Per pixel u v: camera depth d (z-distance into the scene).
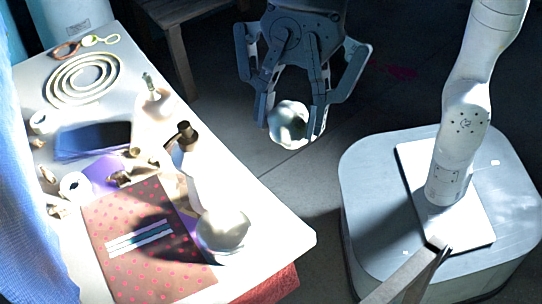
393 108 1.564
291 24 0.390
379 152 1.008
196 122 0.719
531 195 0.821
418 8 2.227
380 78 1.731
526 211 0.783
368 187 0.910
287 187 1.252
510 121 1.433
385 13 2.199
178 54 1.515
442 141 0.737
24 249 0.246
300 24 0.388
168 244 0.484
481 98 0.688
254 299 0.499
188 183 0.507
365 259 0.734
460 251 0.714
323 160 1.353
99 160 0.620
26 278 0.214
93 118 0.717
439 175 0.788
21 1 1.483
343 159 0.995
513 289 0.831
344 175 0.948
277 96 1.661
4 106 0.431
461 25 2.054
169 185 0.585
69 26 1.316
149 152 0.647
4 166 0.312
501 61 1.766
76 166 0.601
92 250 0.454
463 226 0.771
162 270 0.443
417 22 2.104
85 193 0.540
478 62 0.698
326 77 0.392
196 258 0.467
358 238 0.784
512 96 1.555
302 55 0.386
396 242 0.766
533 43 1.865
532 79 1.632
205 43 2.021
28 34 1.546
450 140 0.725
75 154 0.617
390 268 0.709
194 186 0.502
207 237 0.454
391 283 0.318
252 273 0.453
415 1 2.297
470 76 0.732
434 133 1.050
